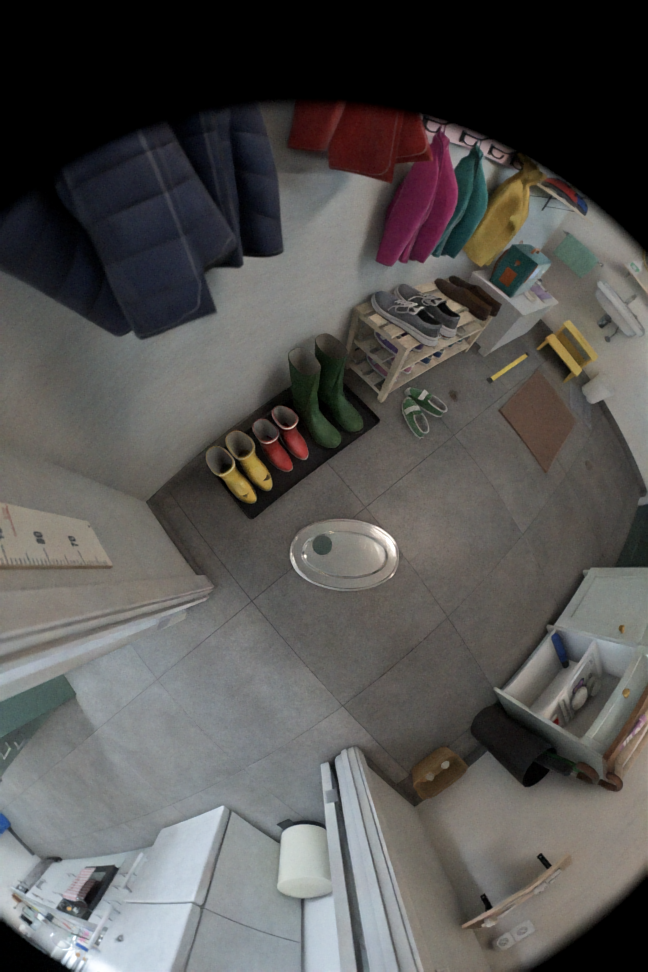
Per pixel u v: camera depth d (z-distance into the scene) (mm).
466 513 1174
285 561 1172
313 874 780
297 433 1092
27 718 770
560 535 1173
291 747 1167
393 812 848
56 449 524
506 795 777
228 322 584
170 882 615
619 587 816
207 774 1165
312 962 349
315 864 847
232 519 1174
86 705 1167
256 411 1107
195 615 1171
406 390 1148
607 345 751
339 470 1175
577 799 470
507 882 378
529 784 700
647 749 325
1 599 233
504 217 275
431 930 245
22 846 1070
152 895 531
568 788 549
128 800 1162
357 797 825
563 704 788
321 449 1173
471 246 500
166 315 263
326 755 1166
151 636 1170
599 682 741
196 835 936
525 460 1176
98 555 535
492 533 1173
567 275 590
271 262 449
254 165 106
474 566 1172
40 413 401
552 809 531
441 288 763
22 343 233
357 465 1175
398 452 1176
